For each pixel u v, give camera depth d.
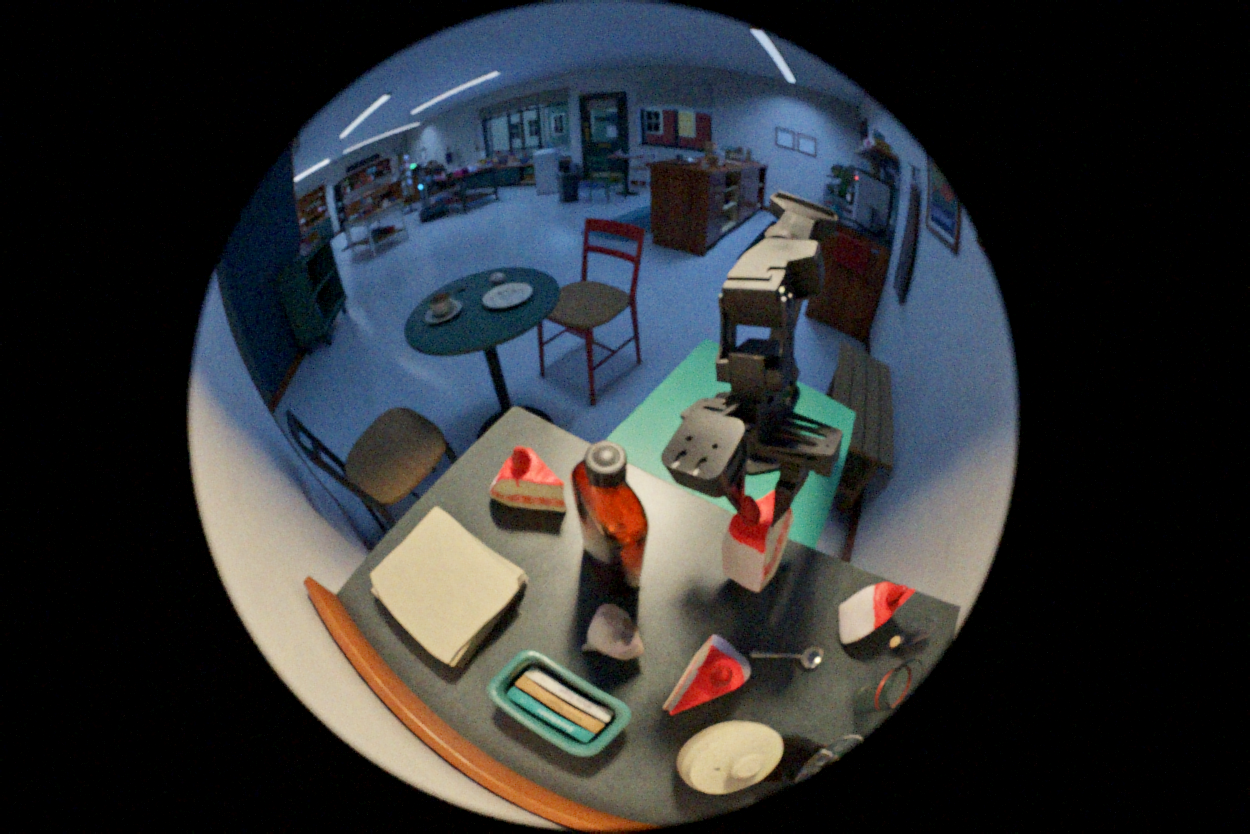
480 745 0.241
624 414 1.865
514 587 0.368
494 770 0.192
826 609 0.342
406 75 1.839
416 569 0.375
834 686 0.256
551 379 2.068
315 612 0.288
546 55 2.795
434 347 1.072
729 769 0.158
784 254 0.256
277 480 0.558
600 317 1.651
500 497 0.471
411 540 0.403
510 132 6.399
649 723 0.274
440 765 0.167
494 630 0.361
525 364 2.172
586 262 1.872
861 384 1.312
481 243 3.864
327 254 2.551
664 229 3.292
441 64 1.975
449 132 6.931
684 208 3.010
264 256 1.608
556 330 2.404
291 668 0.119
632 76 4.124
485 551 0.399
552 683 0.288
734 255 3.323
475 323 1.148
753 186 3.996
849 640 0.285
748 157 4.223
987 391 0.406
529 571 0.418
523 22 1.281
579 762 0.235
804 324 2.437
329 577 0.474
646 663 0.332
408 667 0.307
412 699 0.257
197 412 0.188
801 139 3.561
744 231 3.957
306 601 0.287
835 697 0.242
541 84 4.939
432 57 1.577
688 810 0.156
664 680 0.314
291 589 0.266
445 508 0.480
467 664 0.325
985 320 0.412
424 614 0.334
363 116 2.683
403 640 0.334
